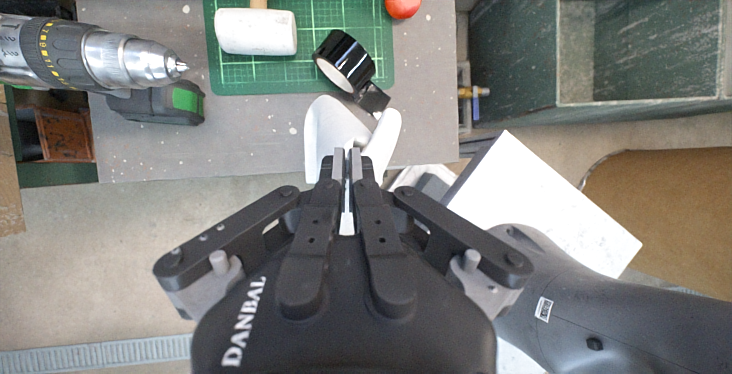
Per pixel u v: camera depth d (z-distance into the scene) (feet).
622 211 3.521
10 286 3.724
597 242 1.879
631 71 3.181
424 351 0.216
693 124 4.276
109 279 3.811
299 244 0.282
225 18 1.188
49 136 2.592
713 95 2.511
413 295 0.226
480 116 3.630
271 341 0.220
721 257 2.637
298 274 0.241
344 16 1.410
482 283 0.294
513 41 2.893
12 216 1.150
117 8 1.340
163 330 3.915
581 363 1.125
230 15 1.190
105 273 3.801
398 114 0.706
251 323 0.232
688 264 2.935
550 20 2.398
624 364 1.028
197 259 0.283
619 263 1.903
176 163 1.412
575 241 1.867
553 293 1.234
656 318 0.907
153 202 3.779
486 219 1.810
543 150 4.130
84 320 3.826
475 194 1.792
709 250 2.714
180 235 3.837
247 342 0.219
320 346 0.217
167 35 1.365
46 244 3.718
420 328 0.231
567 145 4.152
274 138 1.439
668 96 2.846
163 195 3.781
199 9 1.367
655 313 0.918
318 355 0.212
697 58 2.604
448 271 0.319
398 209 0.384
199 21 1.371
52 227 3.708
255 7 1.262
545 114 2.801
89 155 2.970
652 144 4.251
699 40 2.582
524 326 1.304
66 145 2.745
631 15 3.144
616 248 1.893
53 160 2.625
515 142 1.786
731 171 2.714
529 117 2.967
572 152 4.166
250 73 1.397
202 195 3.819
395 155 1.491
